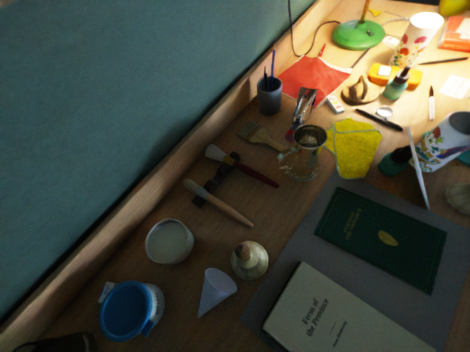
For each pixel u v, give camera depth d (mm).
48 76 278
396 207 458
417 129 544
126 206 460
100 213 452
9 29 233
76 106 320
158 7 346
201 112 559
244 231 483
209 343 393
